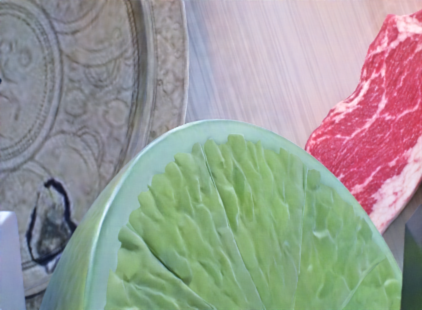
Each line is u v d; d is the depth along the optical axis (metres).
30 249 0.371
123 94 0.358
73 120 0.366
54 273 0.096
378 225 0.309
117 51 0.360
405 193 0.306
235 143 0.105
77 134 0.365
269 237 0.102
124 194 0.091
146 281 0.089
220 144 0.103
